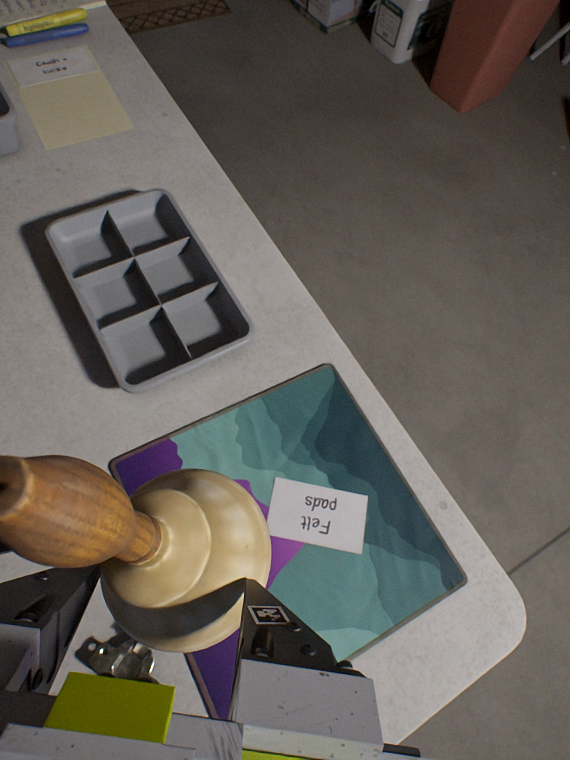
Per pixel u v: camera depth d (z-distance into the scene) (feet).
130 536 0.466
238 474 1.696
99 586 1.516
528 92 6.835
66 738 0.382
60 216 2.102
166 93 2.498
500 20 5.430
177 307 1.925
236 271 2.073
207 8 6.874
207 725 0.442
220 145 5.801
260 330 1.962
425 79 6.732
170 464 1.687
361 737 0.460
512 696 3.662
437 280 5.267
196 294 1.919
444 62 6.241
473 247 5.519
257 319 1.982
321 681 0.505
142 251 2.054
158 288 1.985
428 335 4.954
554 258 5.570
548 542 4.179
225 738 0.435
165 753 0.385
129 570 0.605
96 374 1.811
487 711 3.604
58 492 0.344
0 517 0.311
